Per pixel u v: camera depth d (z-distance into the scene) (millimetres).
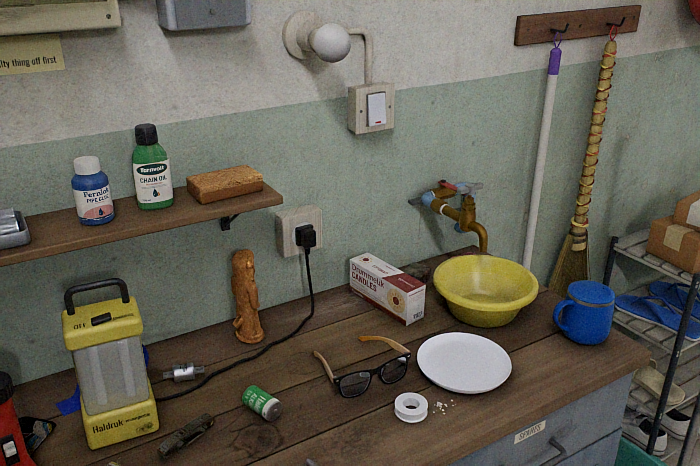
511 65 1371
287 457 911
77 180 905
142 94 987
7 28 809
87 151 976
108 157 996
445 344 1145
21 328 1026
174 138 1040
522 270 1258
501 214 1538
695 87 1764
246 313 1133
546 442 1093
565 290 1722
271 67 1082
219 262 1173
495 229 1547
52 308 1040
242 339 1157
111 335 858
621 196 1776
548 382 1063
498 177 1483
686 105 1774
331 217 1270
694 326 1775
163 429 961
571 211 1681
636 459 1737
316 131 1177
